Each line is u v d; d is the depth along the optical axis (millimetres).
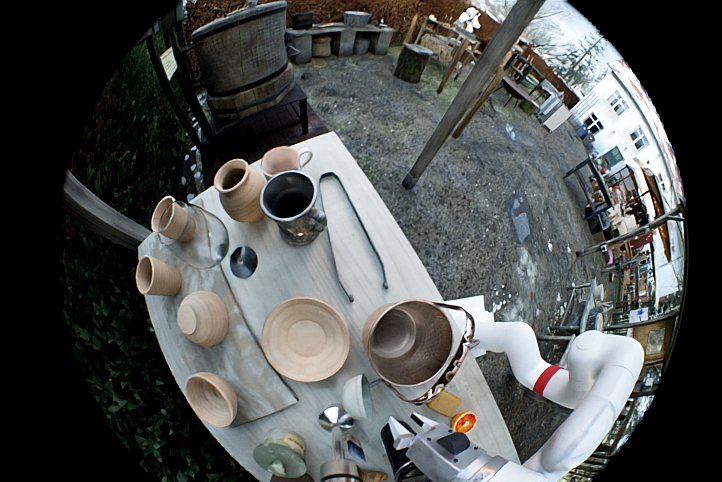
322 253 398
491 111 2118
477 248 1383
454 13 1543
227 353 292
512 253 1457
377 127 1501
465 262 1331
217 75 509
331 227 415
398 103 1663
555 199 1923
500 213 1537
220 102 686
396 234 440
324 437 295
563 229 1805
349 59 1834
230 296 324
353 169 462
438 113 1750
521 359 309
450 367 169
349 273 399
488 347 404
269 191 287
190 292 301
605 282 2032
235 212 296
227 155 1000
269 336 314
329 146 468
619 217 1608
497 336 376
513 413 1092
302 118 1129
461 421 318
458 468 105
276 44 552
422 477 163
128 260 352
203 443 245
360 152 1393
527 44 2192
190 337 232
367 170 1360
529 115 2628
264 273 365
